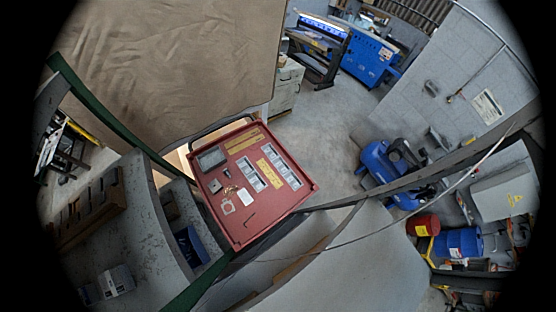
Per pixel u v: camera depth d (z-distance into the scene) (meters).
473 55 0.352
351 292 0.166
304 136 1.791
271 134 0.653
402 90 1.036
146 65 0.231
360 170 1.562
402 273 0.187
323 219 0.552
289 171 0.600
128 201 0.191
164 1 0.140
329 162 1.657
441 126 0.844
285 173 0.592
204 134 0.582
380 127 1.462
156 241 0.175
